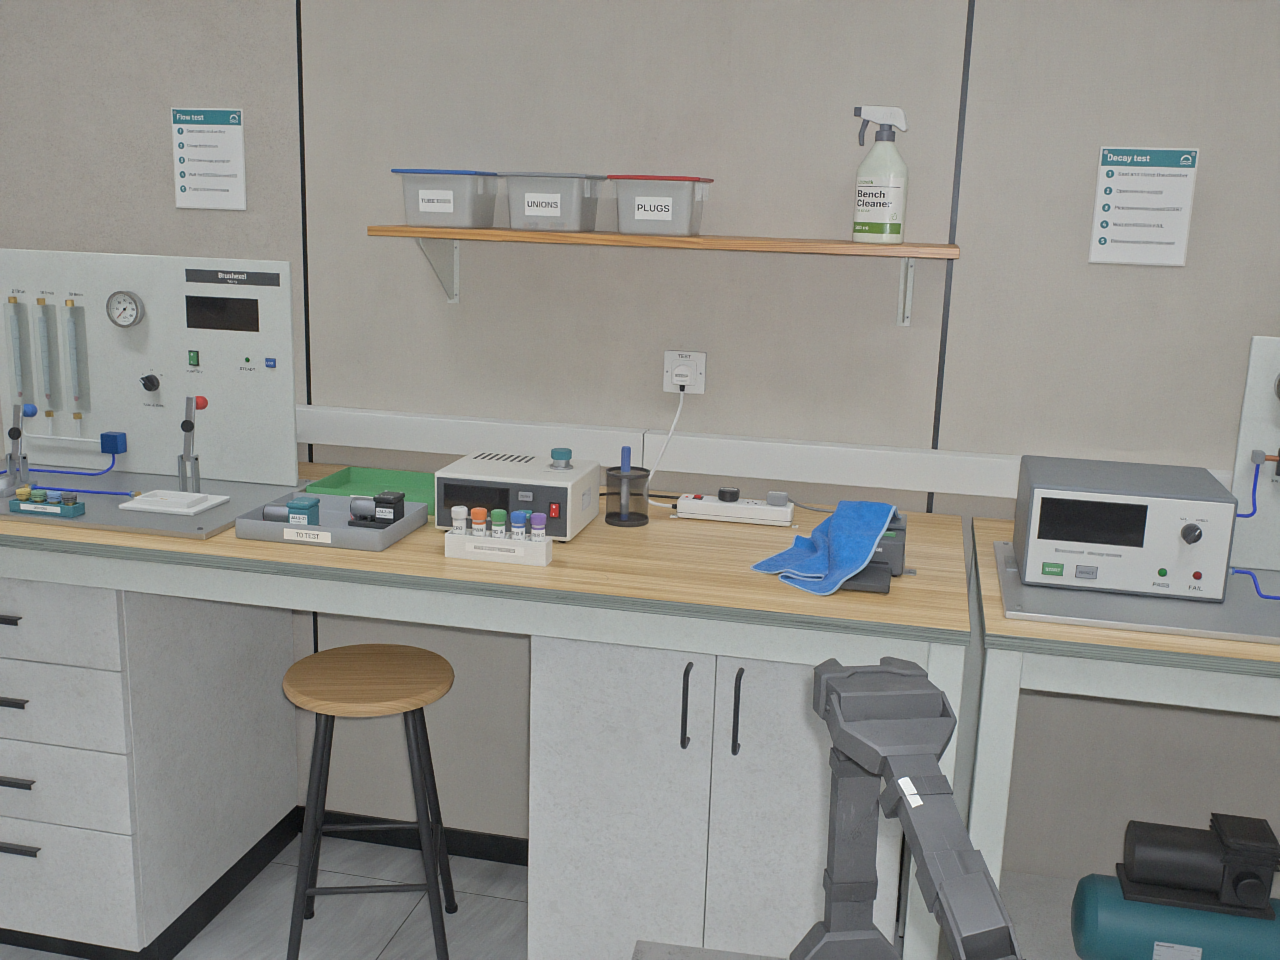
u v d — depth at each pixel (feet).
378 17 8.353
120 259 8.108
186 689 8.052
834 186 7.924
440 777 9.449
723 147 8.027
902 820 3.225
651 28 7.974
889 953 3.839
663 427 8.498
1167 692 5.832
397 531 7.096
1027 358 7.878
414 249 8.632
